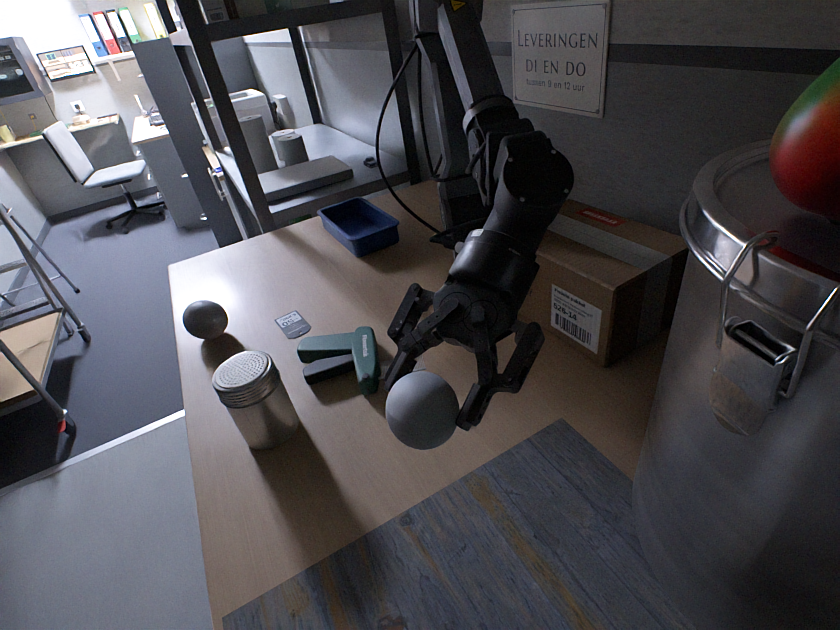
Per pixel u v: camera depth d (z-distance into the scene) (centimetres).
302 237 99.9
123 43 381.5
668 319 58.8
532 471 45.1
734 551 25.5
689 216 24.3
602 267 52.3
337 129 177.9
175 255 326.3
